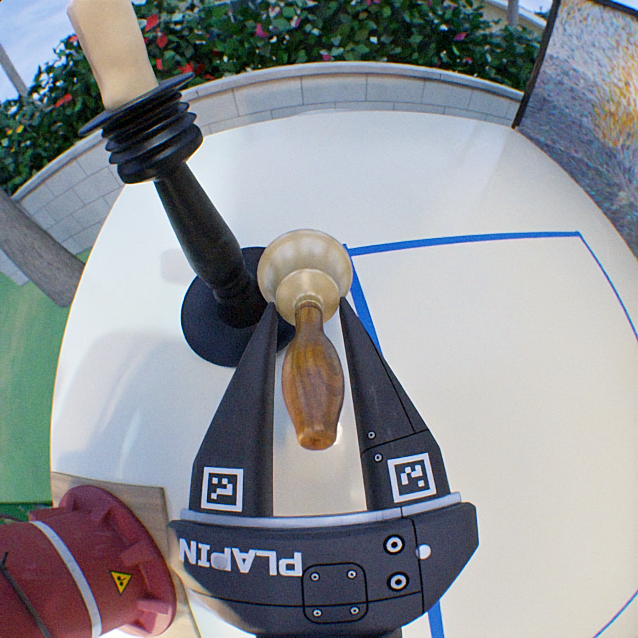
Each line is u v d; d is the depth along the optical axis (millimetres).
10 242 777
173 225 152
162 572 138
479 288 282
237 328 271
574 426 192
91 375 253
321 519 83
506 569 134
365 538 67
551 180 421
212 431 102
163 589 128
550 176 431
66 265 1250
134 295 306
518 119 529
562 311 260
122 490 184
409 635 113
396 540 65
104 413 231
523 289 278
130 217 397
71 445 208
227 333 270
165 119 85
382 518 82
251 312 263
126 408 234
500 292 278
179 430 224
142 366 257
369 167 406
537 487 171
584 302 264
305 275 155
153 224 375
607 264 298
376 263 304
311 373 85
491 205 357
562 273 289
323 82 1046
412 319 268
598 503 138
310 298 149
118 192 1330
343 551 64
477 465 194
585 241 324
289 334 257
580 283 279
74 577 69
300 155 437
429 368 242
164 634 101
